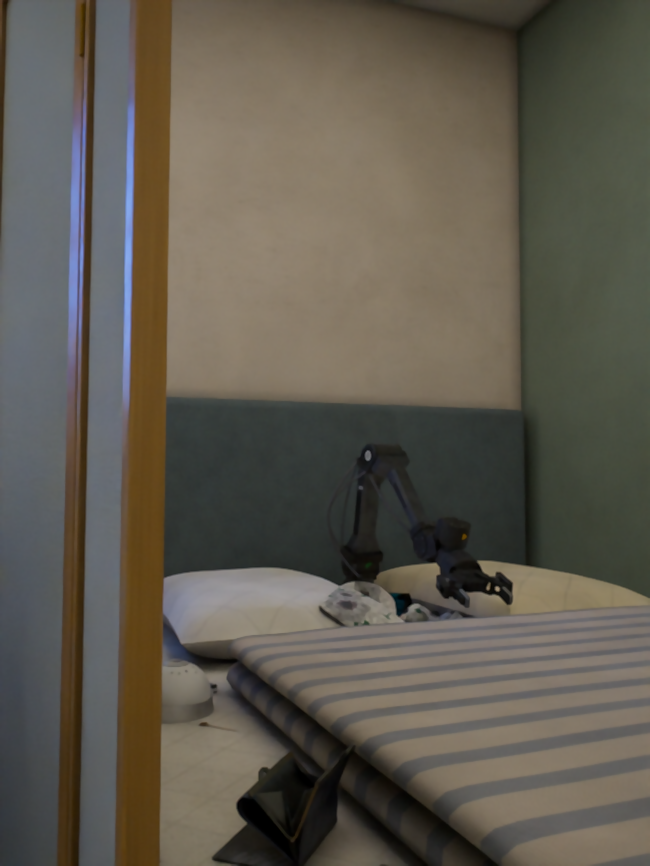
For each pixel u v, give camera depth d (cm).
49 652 98.2
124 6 63.0
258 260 231.9
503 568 201.6
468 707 88.7
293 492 223.6
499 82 264.4
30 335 110.3
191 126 227.0
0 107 127.6
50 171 105.2
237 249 229.9
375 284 244.7
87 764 77.4
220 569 215.2
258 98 234.5
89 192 88.0
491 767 70.7
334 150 242.2
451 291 253.9
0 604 118.6
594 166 230.1
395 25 251.8
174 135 225.1
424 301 250.3
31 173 112.9
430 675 102.8
